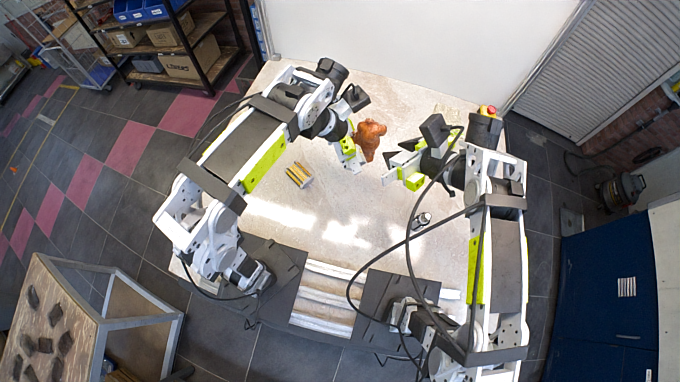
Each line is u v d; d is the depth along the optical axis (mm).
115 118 1727
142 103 1797
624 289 679
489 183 268
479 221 270
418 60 859
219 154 274
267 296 597
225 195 241
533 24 532
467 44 717
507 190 265
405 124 891
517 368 170
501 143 888
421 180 412
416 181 404
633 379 410
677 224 459
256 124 301
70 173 1460
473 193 283
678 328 323
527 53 639
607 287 805
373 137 517
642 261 622
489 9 562
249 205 743
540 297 1271
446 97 963
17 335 334
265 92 324
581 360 750
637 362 434
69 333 411
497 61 728
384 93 947
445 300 650
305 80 375
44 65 2250
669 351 319
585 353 749
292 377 1075
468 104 958
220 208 236
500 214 270
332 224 733
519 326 196
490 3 542
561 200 1586
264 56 1236
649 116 1004
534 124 1893
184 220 276
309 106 323
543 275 1337
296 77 382
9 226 1116
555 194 1605
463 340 210
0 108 1889
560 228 1485
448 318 375
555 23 486
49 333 385
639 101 1047
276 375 1072
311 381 1072
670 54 620
